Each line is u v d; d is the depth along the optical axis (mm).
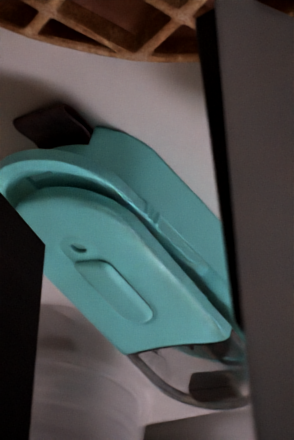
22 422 71
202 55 71
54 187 309
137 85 303
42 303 425
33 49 299
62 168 302
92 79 305
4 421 69
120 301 333
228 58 66
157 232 321
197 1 246
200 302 330
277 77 60
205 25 74
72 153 302
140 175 317
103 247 316
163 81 299
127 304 333
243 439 500
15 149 341
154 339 348
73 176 309
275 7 249
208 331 337
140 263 318
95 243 316
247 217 51
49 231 317
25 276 82
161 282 323
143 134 321
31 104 320
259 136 56
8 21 265
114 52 266
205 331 337
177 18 252
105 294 333
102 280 327
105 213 305
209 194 340
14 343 75
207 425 507
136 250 314
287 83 59
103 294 333
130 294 329
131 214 309
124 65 297
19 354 75
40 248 87
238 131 58
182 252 327
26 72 308
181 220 330
